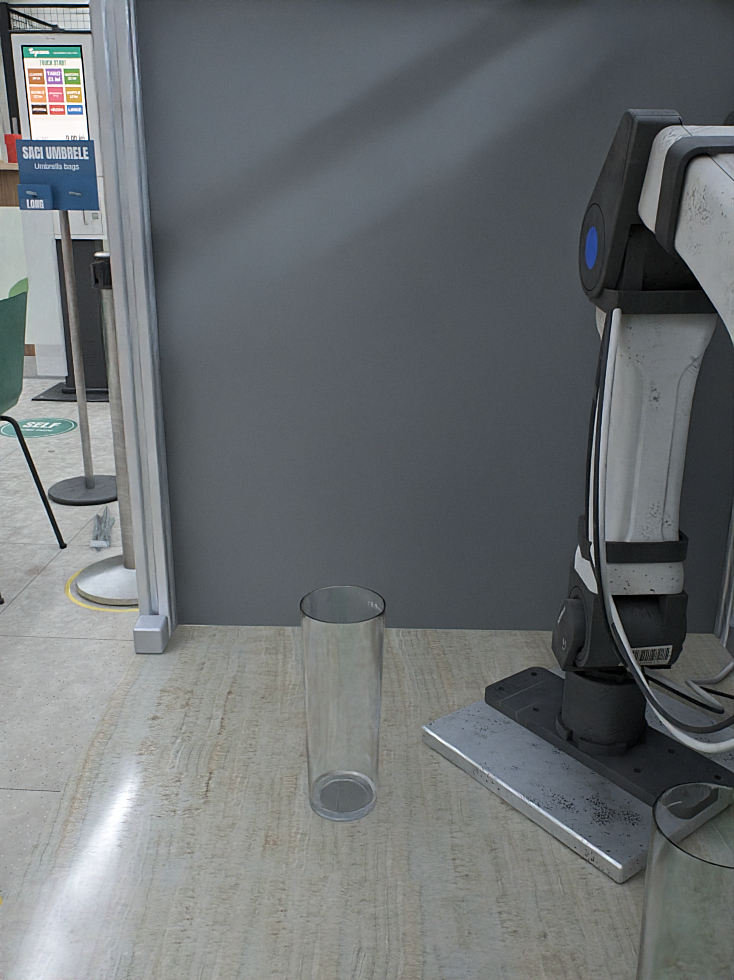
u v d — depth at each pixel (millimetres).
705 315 573
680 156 475
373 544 900
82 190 3035
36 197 3052
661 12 743
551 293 818
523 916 573
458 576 910
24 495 3368
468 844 634
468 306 823
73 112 4355
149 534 876
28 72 4310
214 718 776
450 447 867
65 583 2660
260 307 827
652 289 574
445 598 918
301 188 793
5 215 4967
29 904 579
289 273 816
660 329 574
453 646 897
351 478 878
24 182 3038
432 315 826
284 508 890
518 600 917
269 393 853
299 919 569
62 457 3811
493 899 586
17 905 578
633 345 577
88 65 4285
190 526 898
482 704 773
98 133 4386
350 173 788
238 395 854
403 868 612
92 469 3377
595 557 545
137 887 593
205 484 883
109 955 542
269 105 771
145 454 850
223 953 544
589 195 790
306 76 764
